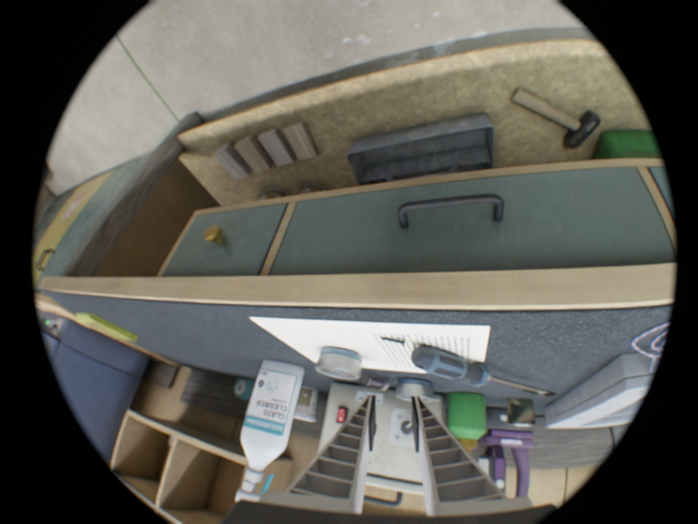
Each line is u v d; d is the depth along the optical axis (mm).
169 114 1167
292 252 395
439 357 325
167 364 1230
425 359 321
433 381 503
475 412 513
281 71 955
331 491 91
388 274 299
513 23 707
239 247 441
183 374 1195
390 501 514
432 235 335
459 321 270
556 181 321
